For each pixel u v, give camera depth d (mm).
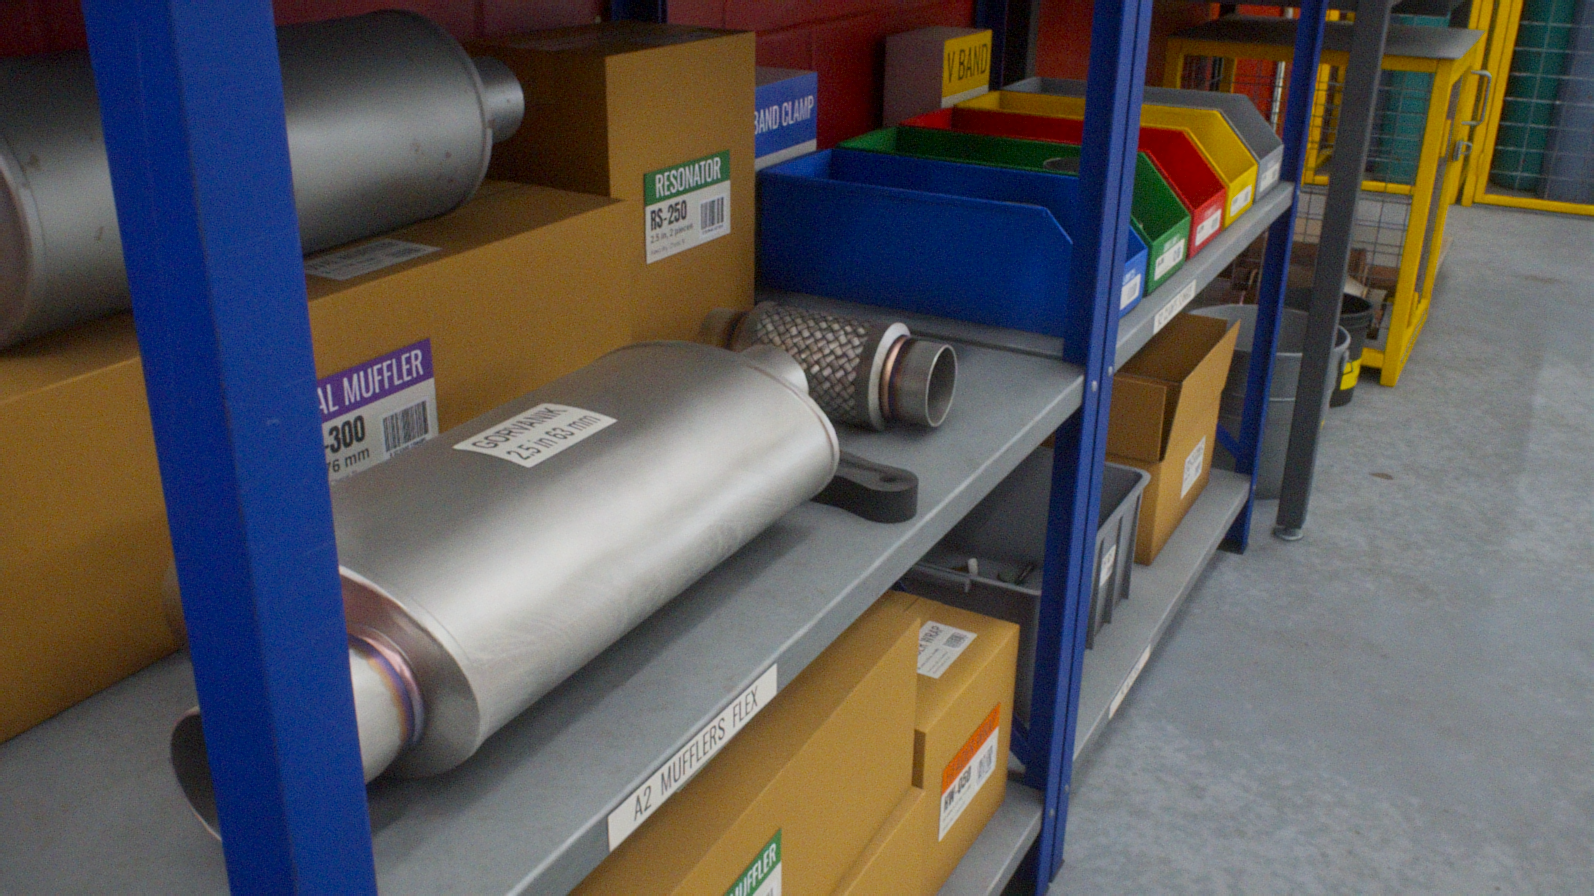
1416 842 1573
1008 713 1381
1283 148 2028
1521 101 4658
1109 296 1259
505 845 644
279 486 446
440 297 925
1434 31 3105
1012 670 1364
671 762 715
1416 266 2854
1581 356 3163
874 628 1103
